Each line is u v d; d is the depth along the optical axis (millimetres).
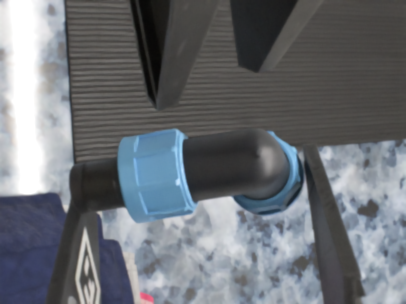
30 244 516
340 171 702
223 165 212
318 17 684
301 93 675
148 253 602
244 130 217
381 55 723
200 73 622
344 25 700
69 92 569
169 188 212
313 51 681
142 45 204
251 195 228
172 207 216
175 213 218
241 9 212
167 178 212
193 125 619
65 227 221
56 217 545
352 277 187
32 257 512
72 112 566
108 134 581
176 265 615
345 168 705
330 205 216
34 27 555
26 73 552
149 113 599
